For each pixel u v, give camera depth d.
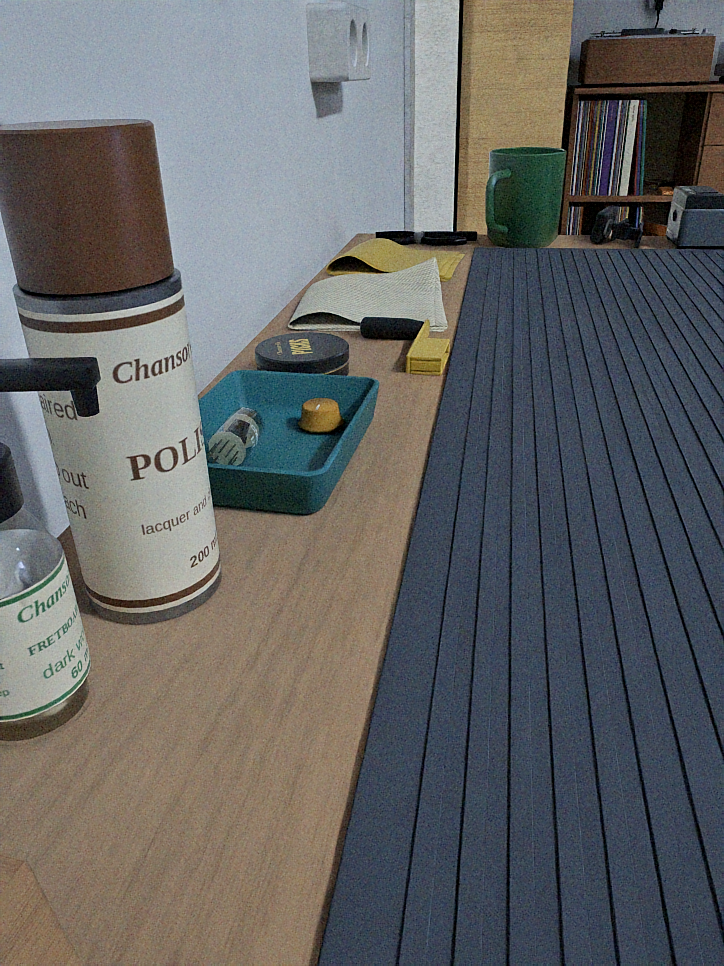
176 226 0.474
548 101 2.339
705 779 0.210
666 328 0.564
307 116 0.750
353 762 0.223
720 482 0.358
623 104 2.674
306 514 0.349
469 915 0.178
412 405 0.458
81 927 0.182
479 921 0.177
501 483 0.364
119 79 0.396
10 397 0.325
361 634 0.274
